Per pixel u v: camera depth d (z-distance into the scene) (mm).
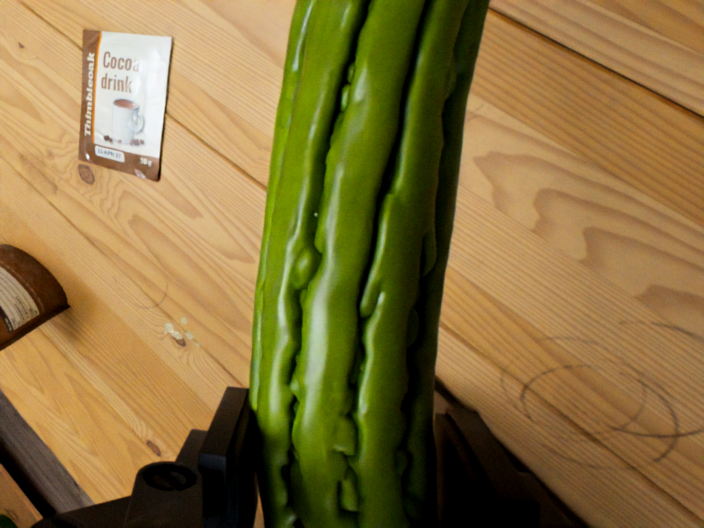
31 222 609
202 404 520
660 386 294
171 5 417
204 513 98
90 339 602
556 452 336
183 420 544
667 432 298
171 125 449
